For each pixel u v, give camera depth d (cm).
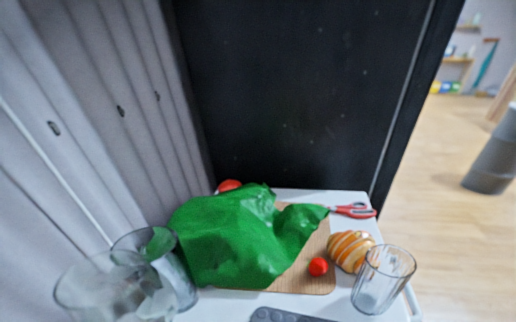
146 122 44.2
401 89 52.2
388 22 44.5
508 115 197.5
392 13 43.6
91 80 32.6
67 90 29.2
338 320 32.7
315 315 33.3
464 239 182.8
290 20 45.3
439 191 240.9
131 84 41.5
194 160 67.1
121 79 37.8
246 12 45.0
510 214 209.6
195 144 65.0
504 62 634.2
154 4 44.7
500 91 368.3
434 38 45.6
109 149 37.7
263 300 35.2
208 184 75.3
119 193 39.0
